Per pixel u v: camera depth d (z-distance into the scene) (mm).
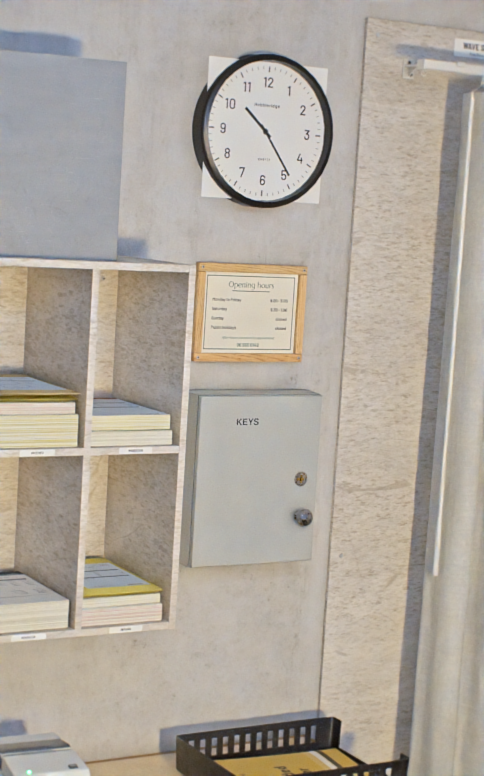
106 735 3041
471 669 3247
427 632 3204
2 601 2646
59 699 2983
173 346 2741
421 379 3275
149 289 2817
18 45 2780
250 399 3008
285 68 3013
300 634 3225
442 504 3142
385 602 3305
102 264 2613
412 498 3304
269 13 3008
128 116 2897
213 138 2959
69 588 2692
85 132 2607
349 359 3184
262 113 3002
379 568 3286
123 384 2906
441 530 3148
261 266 3053
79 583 2668
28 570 2841
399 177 3185
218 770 2863
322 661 3251
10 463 2869
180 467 2731
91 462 2946
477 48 3235
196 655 3114
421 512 3320
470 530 3132
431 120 3204
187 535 3004
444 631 3158
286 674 3221
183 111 2949
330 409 3189
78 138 2603
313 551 3214
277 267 3070
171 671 3091
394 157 3174
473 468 3117
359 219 3153
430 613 3196
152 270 2658
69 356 2687
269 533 3067
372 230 3171
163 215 2957
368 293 3186
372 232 3172
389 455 3262
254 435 3023
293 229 3094
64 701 2989
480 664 3227
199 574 3093
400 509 3293
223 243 3024
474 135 3082
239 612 3148
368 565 3272
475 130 3080
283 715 3230
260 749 3096
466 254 3099
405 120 3175
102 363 2931
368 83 3122
